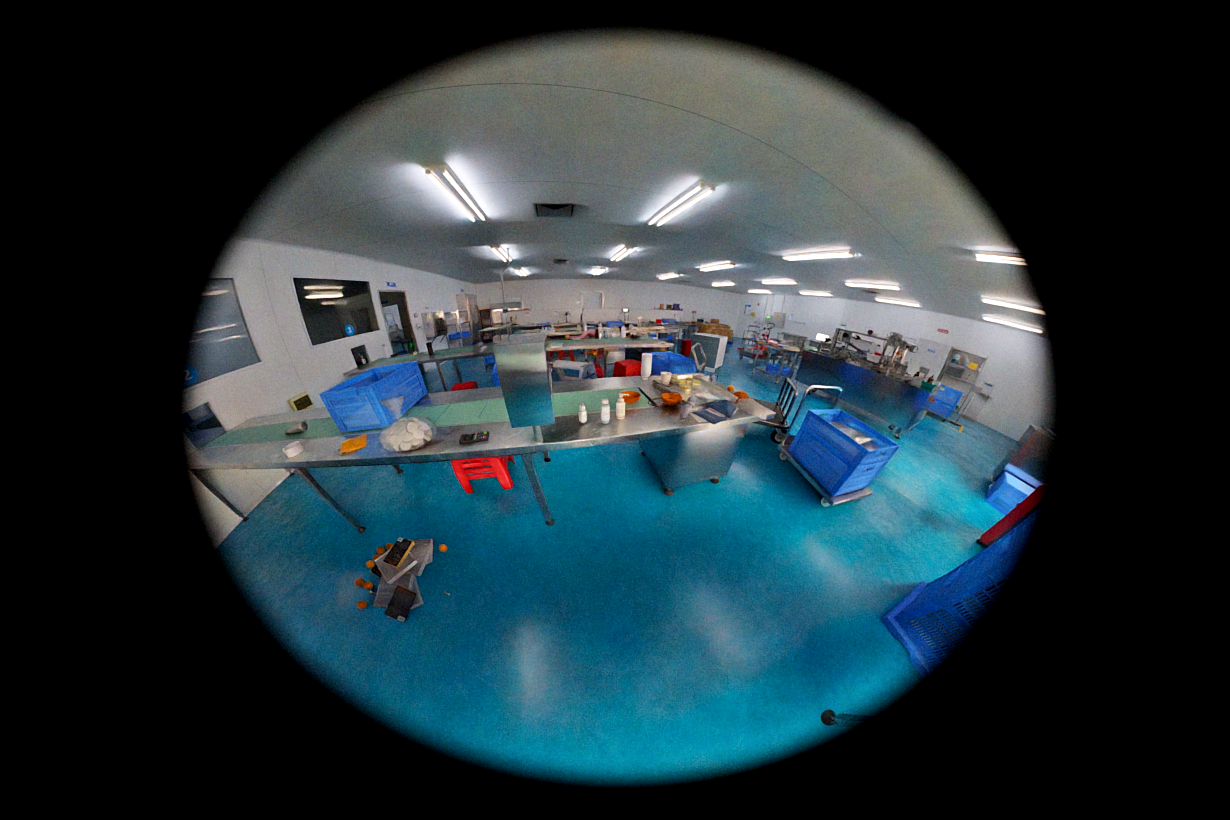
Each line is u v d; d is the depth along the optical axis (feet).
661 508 4.639
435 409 3.740
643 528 4.153
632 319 24.294
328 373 6.020
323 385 5.767
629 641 2.170
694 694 1.405
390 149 1.755
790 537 3.644
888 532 3.151
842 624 1.830
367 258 7.169
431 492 4.545
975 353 7.777
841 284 12.901
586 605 2.688
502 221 7.100
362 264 6.984
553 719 1.098
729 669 1.660
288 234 2.553
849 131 1.276
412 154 2.139
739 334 37.082
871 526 3.429
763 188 4.077
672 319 24.286
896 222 3.221
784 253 9.534
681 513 4.493
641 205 6.344
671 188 4.954
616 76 1.214
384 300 16.242
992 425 6.899
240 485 2.109
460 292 20.290
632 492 5.091
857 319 17.791
